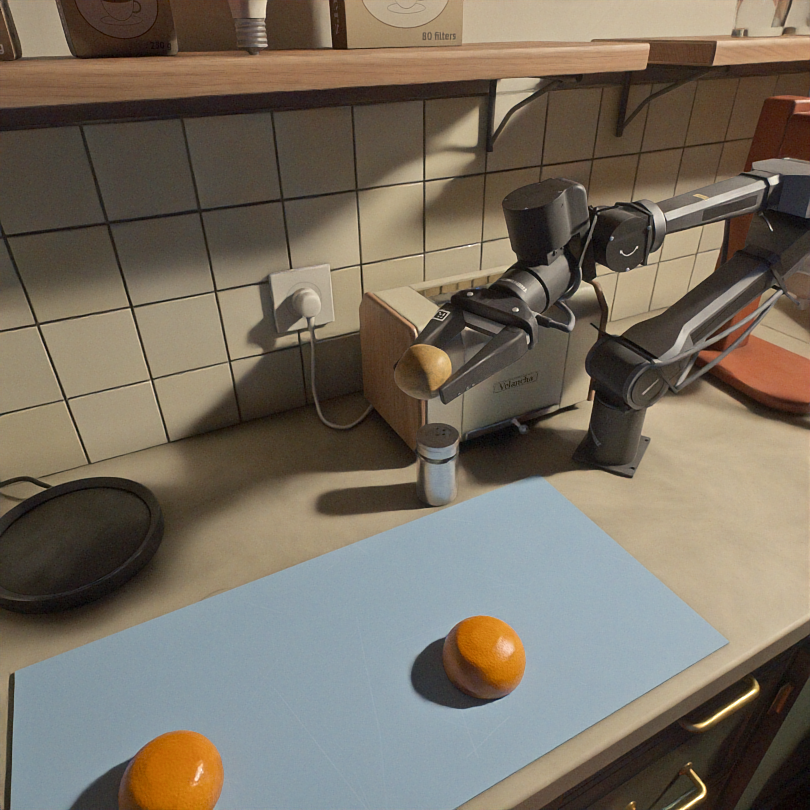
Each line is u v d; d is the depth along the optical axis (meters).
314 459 0.788
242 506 0.713
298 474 0.762
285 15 0.671
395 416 0.798
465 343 0.715
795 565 0.623
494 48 0.572
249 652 0.542
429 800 0.437
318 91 0.724
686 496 0.716
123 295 0.707
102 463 0.788
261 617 0.574
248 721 0.488
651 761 0.711
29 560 0.621
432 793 0.440
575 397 0.854
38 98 0.428
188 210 0.697
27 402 0.712
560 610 0.576
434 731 0.479
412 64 0.539
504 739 0.473
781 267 0.699
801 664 0.782
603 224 0.591
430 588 0.601
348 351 0.889
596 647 0.541
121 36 0.512
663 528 0.672
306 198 0.754
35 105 0.430
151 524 0.662
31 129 0.595
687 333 0.694
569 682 0.513
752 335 1.029
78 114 0.625
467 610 0.578
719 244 1.175
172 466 0.780
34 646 0.555
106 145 0.630
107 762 0.463
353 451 0.802
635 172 0.987
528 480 0.741
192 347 0.776
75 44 0.499
